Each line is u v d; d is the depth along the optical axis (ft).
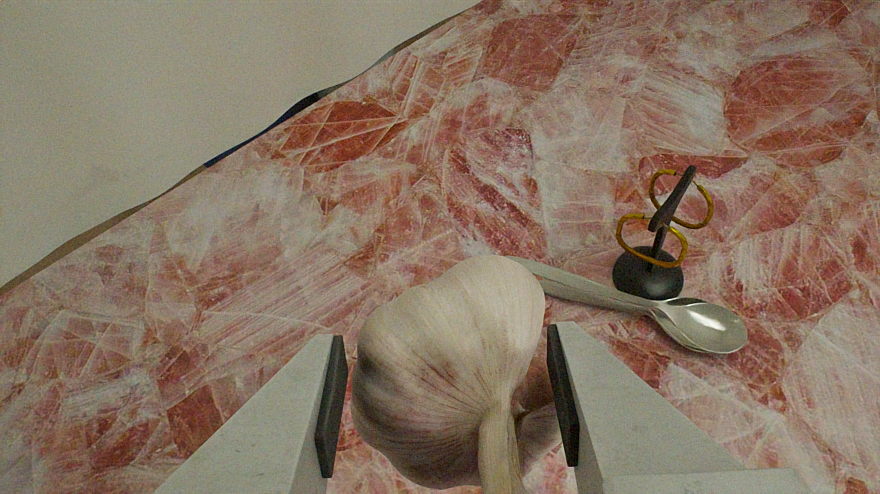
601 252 1.574
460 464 0.538
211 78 1.636
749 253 1.547
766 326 1.454
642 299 1.429
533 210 1.645
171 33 1.503
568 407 0.460
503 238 1.611
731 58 1.857
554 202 1.653
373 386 0.535
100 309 1.585
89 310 1.585
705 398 1.383
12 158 1.467
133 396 1.468
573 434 0.450
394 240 1.628
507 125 1.787
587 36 1.936
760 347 1.431
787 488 0.346
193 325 1.547
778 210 1.600
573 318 1.494
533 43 1.936
